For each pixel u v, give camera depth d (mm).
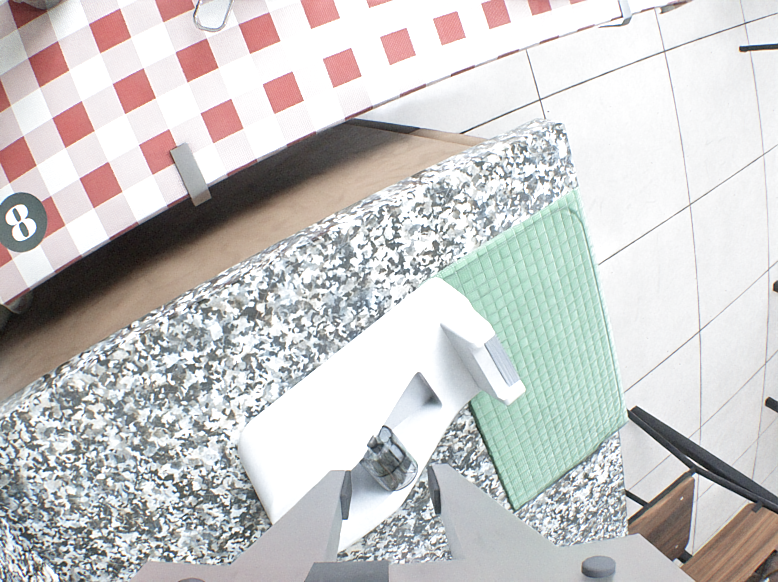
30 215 359
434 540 456
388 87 452
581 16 506
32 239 364
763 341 2335
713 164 1786
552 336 434
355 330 361
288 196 471
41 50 324
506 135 387
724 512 2791
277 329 338
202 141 403
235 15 381
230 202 522
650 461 2170
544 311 422
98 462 312
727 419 2393
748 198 1945
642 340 1879
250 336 332
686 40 1565
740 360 2273
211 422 338
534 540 137
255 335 333
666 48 1537
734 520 1292
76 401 295
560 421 470
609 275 1704
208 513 356
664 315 1895
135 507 331
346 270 346
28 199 354
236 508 365
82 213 378
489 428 437
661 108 1598
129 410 312
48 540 309
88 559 326
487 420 433
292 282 333
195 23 349
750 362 2330
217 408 337
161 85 375
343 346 361
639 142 1597
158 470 331
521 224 388
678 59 1572
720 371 2211
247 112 410
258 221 441
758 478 2885
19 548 288
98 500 318
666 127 1630
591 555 97
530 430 457
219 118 403
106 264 507
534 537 139
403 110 1259
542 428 463
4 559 262
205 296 317
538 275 408
